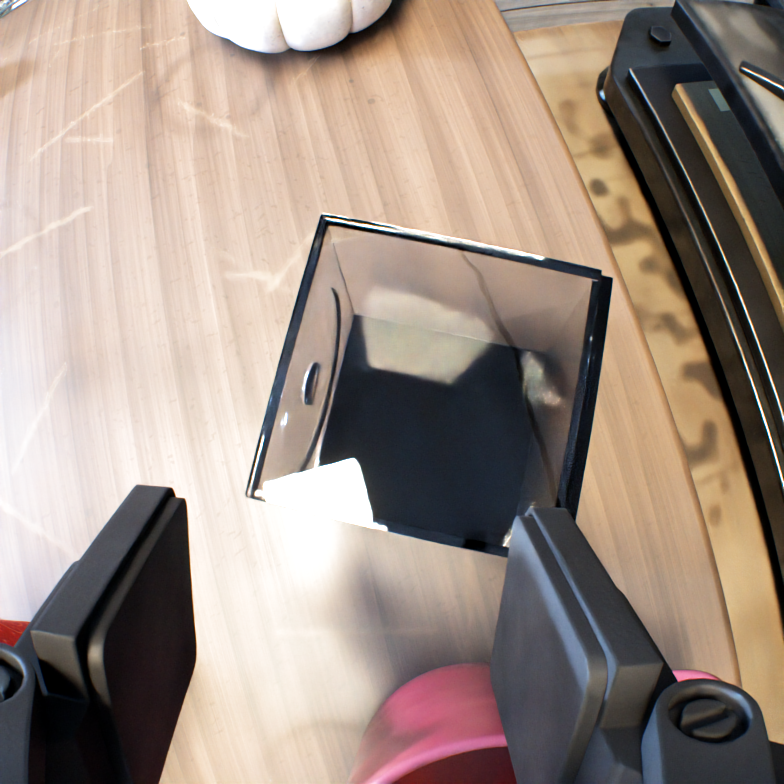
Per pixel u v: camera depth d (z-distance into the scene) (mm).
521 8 1357
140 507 83
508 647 92
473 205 258
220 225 261
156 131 273
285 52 280
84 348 252
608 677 60
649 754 52
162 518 83
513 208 257
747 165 427
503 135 265
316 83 275
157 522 82
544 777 68
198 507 236
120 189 267
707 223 432
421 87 272
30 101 284
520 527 92
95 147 273
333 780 213
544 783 68
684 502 230
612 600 70
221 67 280
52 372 250
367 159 265
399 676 221
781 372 405
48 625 56
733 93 353
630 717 60
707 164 441
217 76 278
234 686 222
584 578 74
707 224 432
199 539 234
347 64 276
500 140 264
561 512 92
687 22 366
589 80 545
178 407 245
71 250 262
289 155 267
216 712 220
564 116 537
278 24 244
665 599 222
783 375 405
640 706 60
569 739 63
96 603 61
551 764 67
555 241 254
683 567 225
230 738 217
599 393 240
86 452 242
